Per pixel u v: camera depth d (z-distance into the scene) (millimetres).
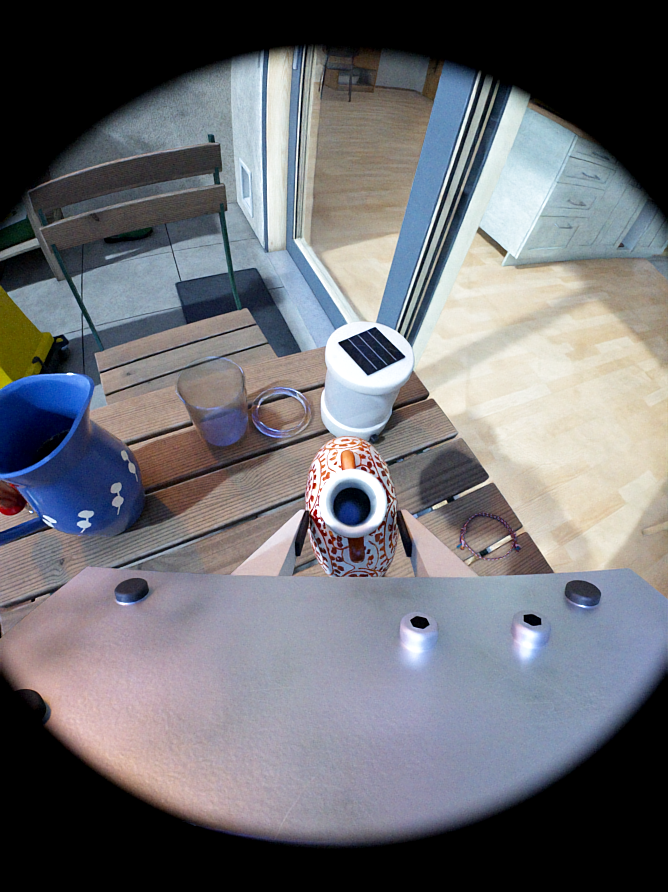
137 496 343
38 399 272
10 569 331
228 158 1899
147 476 406
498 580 65
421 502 431
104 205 1817
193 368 823
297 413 476
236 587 65
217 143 643
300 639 52
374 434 453
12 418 264
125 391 769
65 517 283
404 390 519
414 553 132
